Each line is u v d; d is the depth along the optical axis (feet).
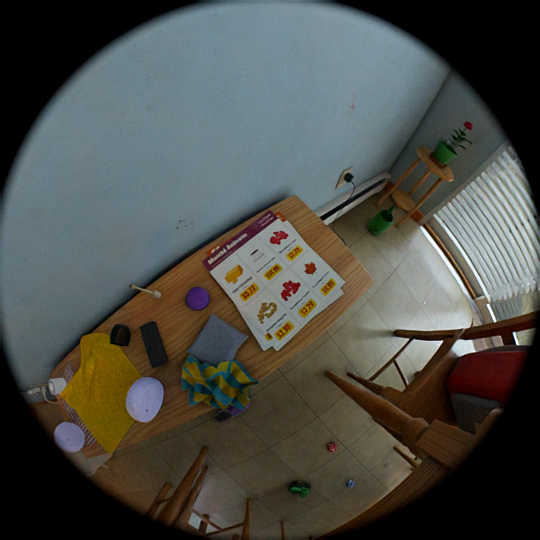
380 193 3.651
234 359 1.157
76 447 0.533
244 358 1.161
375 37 0.416
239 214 1.550
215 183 1.074
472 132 1.154
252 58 0.458
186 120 0.600
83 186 0.487
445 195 2.357
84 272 0.807
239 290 1.304
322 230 1.518
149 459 1.660
